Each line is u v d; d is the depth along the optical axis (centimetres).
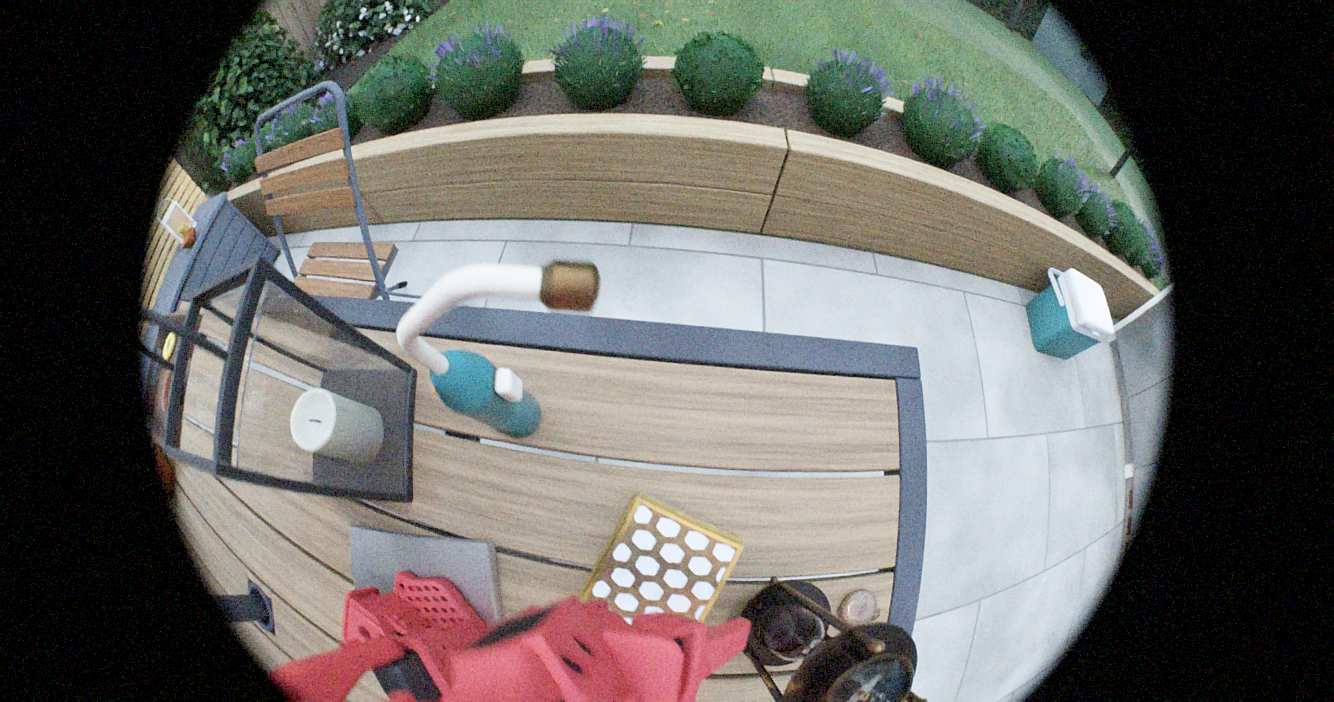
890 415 30.9
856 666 10.4
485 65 87.8
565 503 28.4
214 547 20.7
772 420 31.1
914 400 31.3
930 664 68.0
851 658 11.2
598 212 127.1
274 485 12.8
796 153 93.4
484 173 110.4
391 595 20.8
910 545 25.9
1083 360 107.8
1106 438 90.3
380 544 24.6
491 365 22.2
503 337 34.1
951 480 93.8
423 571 24.0
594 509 28.3
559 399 31.9
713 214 122.5
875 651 10.1
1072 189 80.1
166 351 31.1
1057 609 62.6
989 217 94.2
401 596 21.5
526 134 95.7
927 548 85.9
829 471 29.4
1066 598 63.4
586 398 31.9
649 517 23.2
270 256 126.5
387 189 115.4
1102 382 102.2
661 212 124.4
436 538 25.4
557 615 8.0
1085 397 100.3
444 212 129.6
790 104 108.4
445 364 18.5
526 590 25.4
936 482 94.1
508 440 30.5
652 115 97.2
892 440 30.0
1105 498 78.0
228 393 10.6
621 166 106.4
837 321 116.0
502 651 6.0
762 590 23.1
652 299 119.0
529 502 28.4
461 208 127.4
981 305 119.0
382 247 74.1
